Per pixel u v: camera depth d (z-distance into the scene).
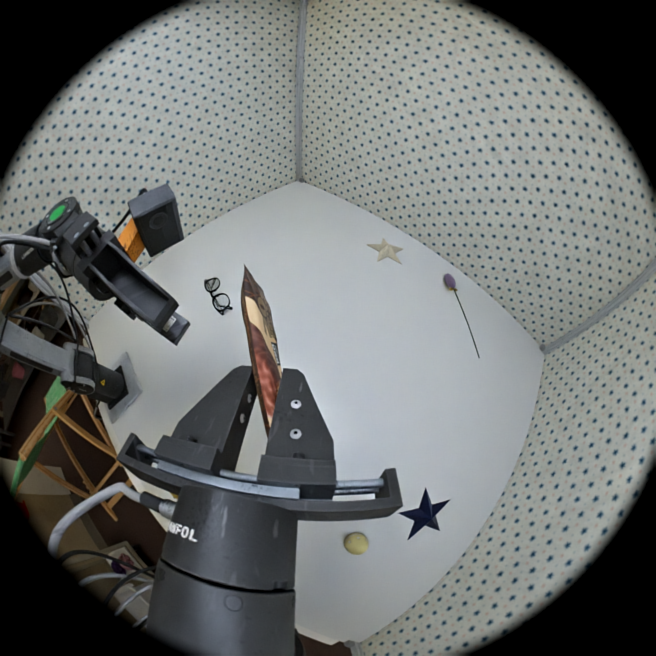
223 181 0.599
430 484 0.340
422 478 0.347
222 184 0.605
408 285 0.578
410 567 0.239
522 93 0.126
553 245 0.328
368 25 0.161
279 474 0.076
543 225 0.324
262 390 0.136
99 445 0.622
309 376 0.442
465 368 0.468
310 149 0.684
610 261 0.188
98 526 0.459
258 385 0.137
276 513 0.061
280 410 0.116
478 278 0.596
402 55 0.220
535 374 0.466
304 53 0.320
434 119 0.343
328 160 0.679
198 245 0.615
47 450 0.559
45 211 0.155
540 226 0.333
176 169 0.436
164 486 0.071
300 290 0.544
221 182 0.596
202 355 0.444
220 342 0.463
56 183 0.144
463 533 0.271
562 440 0.243
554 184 0.232
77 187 0.210
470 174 0.397
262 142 0.581
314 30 0.220
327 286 0.555
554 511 0.137
